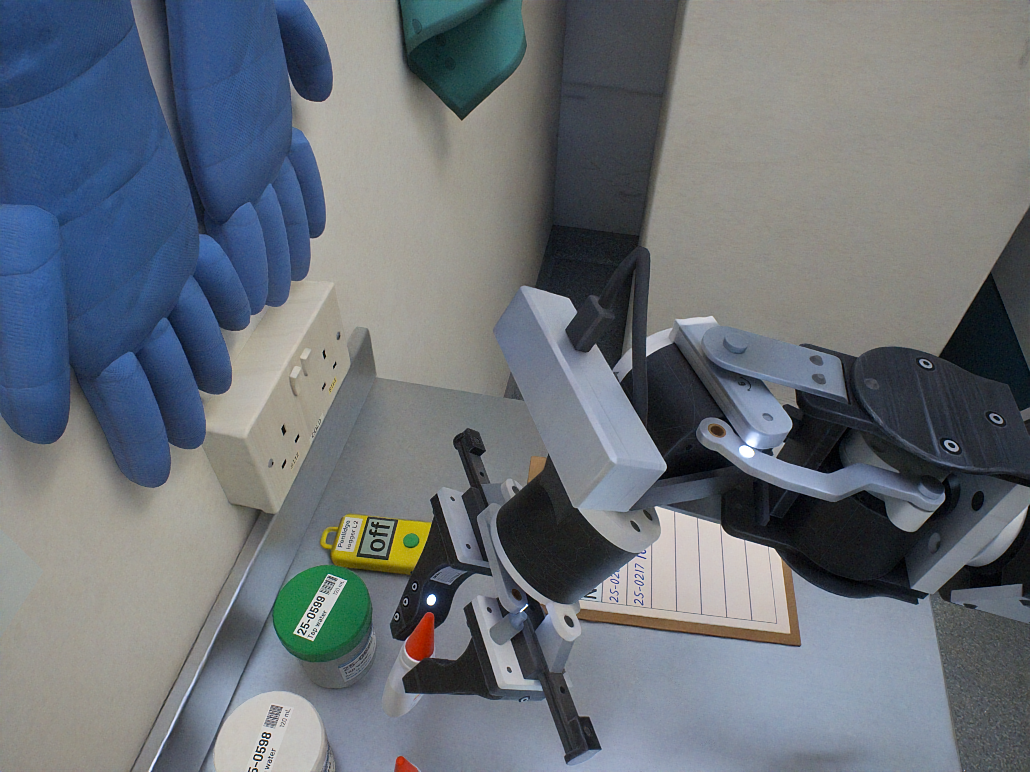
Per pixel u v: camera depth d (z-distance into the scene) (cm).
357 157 61.4
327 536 58.5
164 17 34.4
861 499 28.7
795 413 31.3
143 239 30.0
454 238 100.6
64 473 32.8
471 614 33.0
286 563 55.5
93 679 37.0
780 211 127.9
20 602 31.0
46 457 31.5
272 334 48.2
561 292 219.3
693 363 28.8
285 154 42.6
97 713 37.7
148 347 33.3
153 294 31.8
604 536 30.2
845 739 48.3
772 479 25.6
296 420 49.2
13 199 24.7
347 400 63.3
